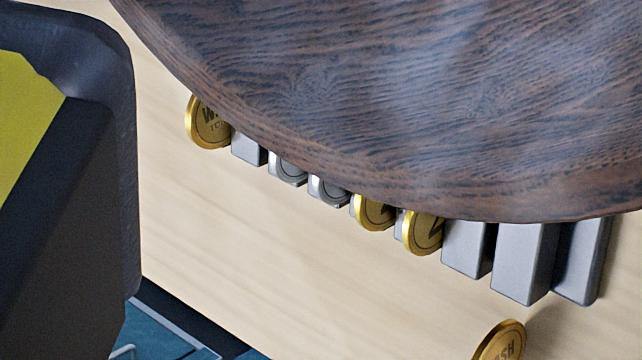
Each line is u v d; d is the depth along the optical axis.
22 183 0.055
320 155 0.237
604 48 0.209
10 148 0.056
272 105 0.245
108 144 0.060
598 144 0.192
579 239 0.279
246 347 2.018
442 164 0.216
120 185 0.066
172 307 2.112
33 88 0.059
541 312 0.304
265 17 0.258
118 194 0.064
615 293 0.284
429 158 0.219
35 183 0.055
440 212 0.219
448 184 0.215
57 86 0.060
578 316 0.296
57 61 0.060
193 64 0.257
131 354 1.876
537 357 0.311
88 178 0.058
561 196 0.197
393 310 0.347
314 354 0.383
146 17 0.263
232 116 0.253
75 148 0.057
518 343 0.308
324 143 0.235
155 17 0.261
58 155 0.057
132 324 1.979
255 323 0.401
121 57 0.062
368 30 0.249
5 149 0.056
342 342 0.370
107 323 0.068
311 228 0.361
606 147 0.190
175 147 0.398
